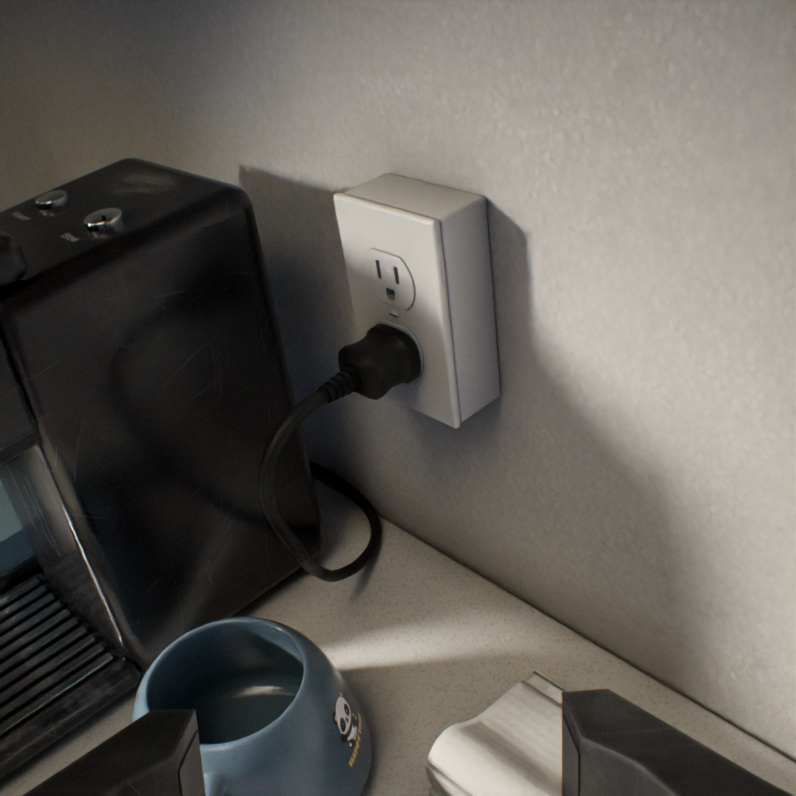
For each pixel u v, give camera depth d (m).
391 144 0.470
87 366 0.462
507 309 0.469
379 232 0.454
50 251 0.457
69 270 0.441
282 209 0.574
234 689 0.556
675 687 0.518
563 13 0.353
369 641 0.582
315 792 0.460
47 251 0.458
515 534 0.563
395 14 0.420
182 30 0.553
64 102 0.725
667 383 0.413
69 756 0.547
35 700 0.548
